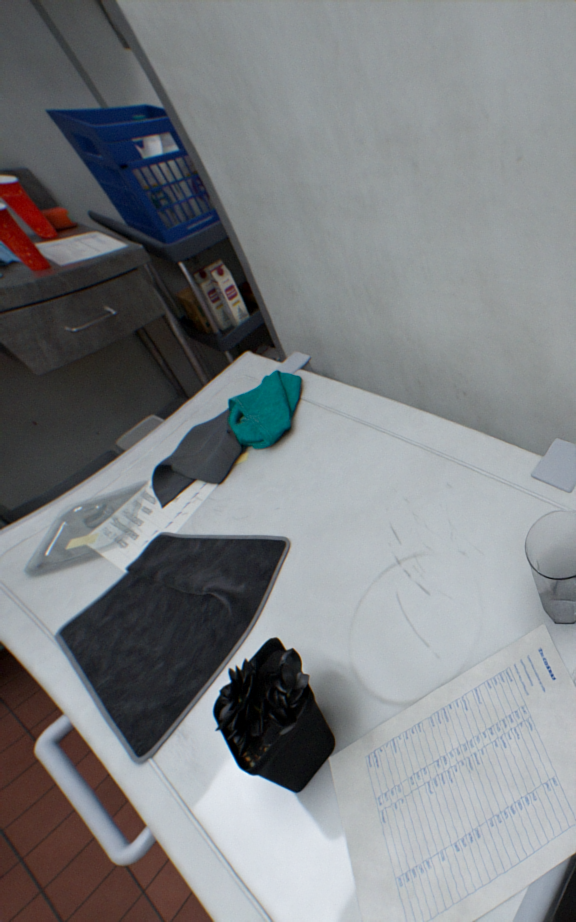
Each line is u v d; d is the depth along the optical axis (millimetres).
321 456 802
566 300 652
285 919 431
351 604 629
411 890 445
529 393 803
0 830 1386
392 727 533
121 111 1708
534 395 800
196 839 475
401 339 885
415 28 507
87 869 1297
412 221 693
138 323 1564
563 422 803
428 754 515
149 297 1570
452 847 465
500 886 443
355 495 739
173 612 646
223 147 804
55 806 1408
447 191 629
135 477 844
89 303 1451
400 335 879
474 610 610
